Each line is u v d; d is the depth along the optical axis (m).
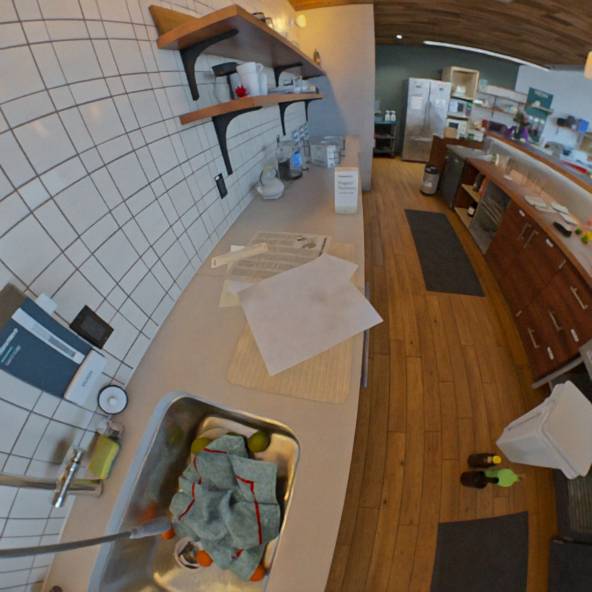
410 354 1.325
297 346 0.558
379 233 2.282
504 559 0.368
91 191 0.383
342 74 1.936
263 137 1.283
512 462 0.705
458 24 1.298
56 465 0.271
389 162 4.056
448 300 1.563
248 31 0.463
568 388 0.531
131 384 0.522
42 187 0.269
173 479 0.491
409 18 1.454
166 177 0.613
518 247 1.220
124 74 0.353
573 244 0.743
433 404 1.074
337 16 1.409
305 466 0.363
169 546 0.359
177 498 0.436
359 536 0.672
